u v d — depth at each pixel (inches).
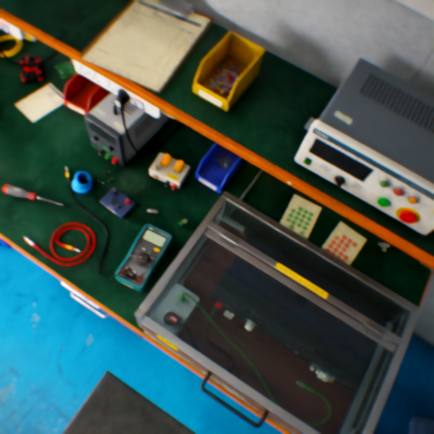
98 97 53.48
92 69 38.45
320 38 38.96
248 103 37.97
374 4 33.55
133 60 38.46
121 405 63.41
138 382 65.32
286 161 35.53
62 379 64.17
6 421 60.50
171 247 46.77
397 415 67.48
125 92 38.15
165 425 62.88
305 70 42.83
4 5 40.25
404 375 70.61
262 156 35.47
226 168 52.20
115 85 38.44
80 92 55.06
